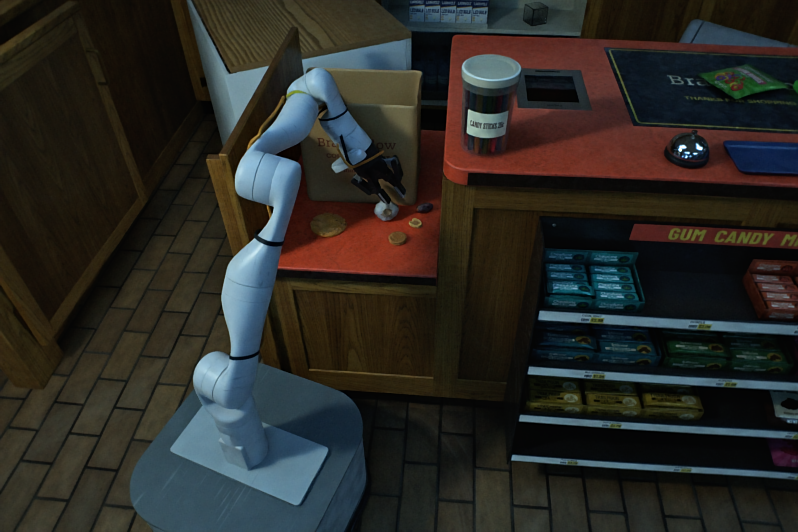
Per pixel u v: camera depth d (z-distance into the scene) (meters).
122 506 1.601
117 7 2.275
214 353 1.187
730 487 1.624
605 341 1.334
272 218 1.064
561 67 1.470
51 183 1.808
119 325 2.077
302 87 1.262
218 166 1.232
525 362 1.317
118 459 1.704
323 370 1.697
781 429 1.373
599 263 1.281
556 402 1.407
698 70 1.454
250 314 1.108
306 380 1.541
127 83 2.389
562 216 1.241
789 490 1.616
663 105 1.326
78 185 1.941
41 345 1.860
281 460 1.368
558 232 1.258
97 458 1.705
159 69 2.647
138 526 1.561
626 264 1.276
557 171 1.145
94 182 2.027
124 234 2.429
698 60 1.496
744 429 1.381
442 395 1.724
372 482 1.650
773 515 1.566
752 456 1.509
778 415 1.391
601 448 1.535
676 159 1.149
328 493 1.320
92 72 1.959
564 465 1.682
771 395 1.426
